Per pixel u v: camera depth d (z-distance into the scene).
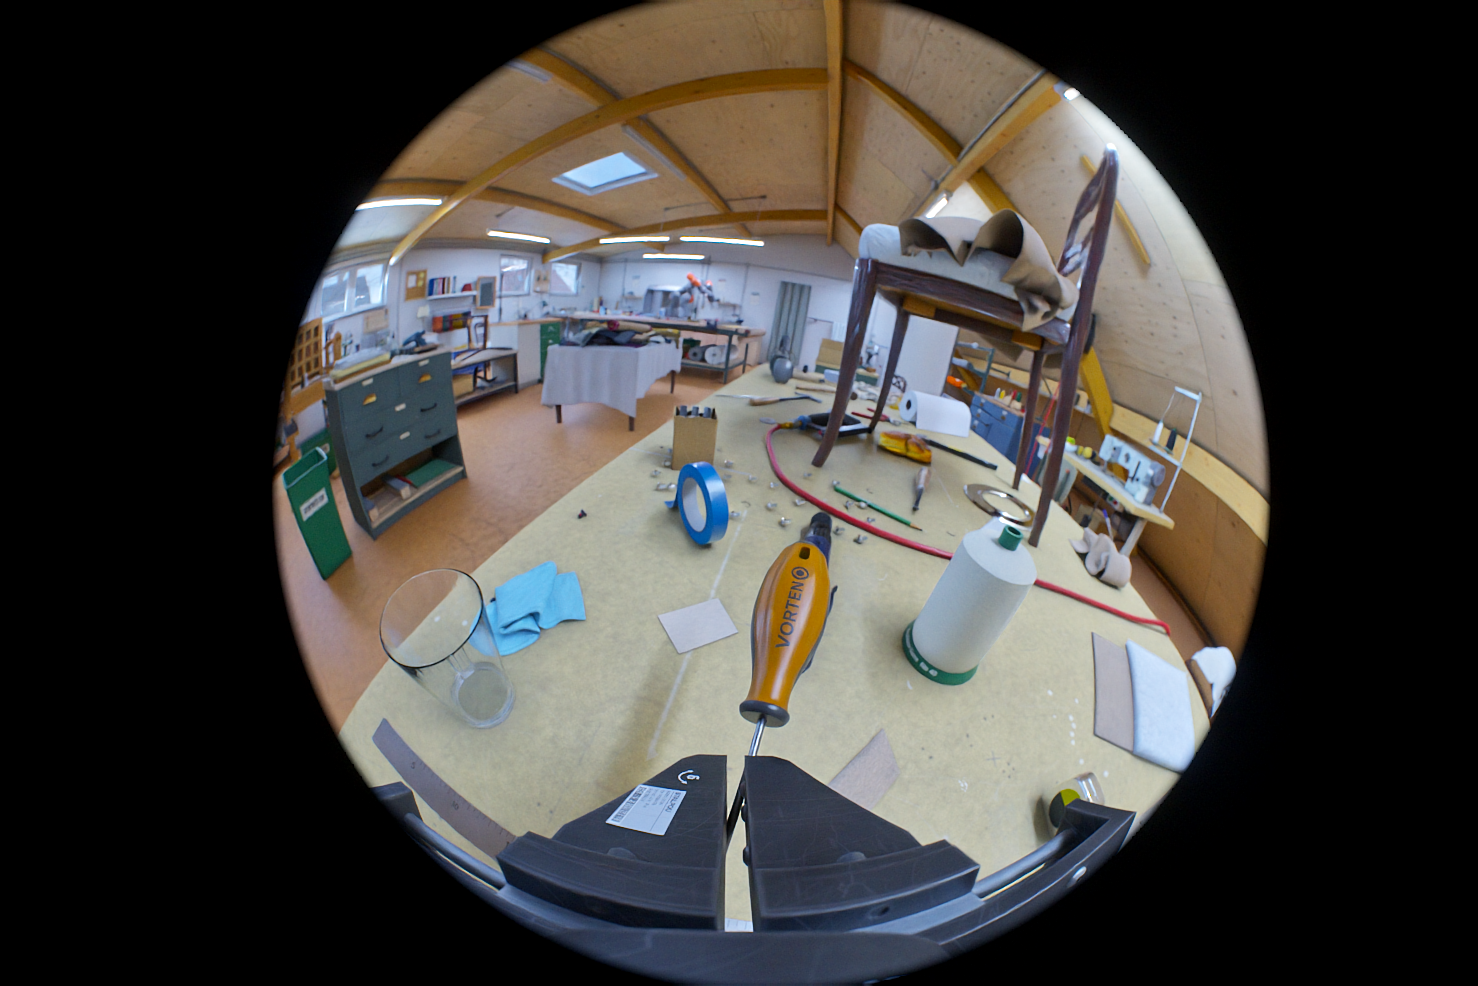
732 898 0.104
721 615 0.317
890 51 0.773
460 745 0.133
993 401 3.229
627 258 7.188
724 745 0.205
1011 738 0.212
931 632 0.279
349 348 1.677
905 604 0.370
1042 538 0.577
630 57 0.904
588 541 0.373
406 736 0.108
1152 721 0.164
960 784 0.180
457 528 1.347
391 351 1.109
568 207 3.624
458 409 2.819
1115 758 0.155
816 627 0.136
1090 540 0.540
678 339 3.718
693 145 2.581
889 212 3.255
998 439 3.079
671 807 0.058
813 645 0.132
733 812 0.079
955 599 0.257
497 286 4.483
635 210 4.430
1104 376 1.845
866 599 0.370
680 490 0.422
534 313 5.722
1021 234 0.405
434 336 3.207
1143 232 0.603
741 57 1.130
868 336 7.401
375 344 2.305
